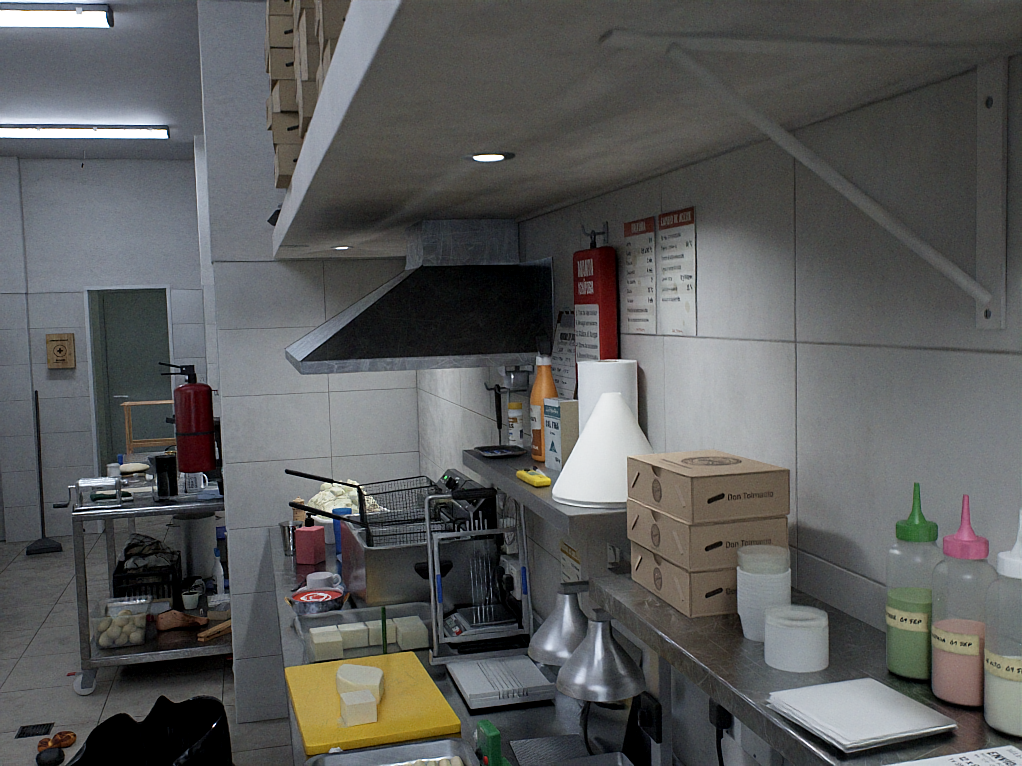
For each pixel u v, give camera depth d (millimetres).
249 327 4314
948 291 1076
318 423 4413
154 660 4840
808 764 911
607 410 1700
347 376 4430
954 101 1053
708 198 1616
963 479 1067
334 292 4392
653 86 1114
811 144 1319
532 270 2598
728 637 1206
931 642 1011
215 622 5281
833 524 1311
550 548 2578
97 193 8246
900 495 1172
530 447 2375
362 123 1283
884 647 1157
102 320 9665
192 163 8412
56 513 8341
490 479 2099
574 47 936
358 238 3290
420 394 4419
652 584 1398
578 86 1103
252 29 4226
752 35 910
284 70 2450
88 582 6861
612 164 1724
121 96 5941
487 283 2637
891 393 1180
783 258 1401
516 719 2256
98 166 8234
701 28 883
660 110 1254
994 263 999
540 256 2542
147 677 5015
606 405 1704
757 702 1009
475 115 1252
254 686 4421
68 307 8259
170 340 8459
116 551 7751
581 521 1649
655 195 1822
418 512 3419
